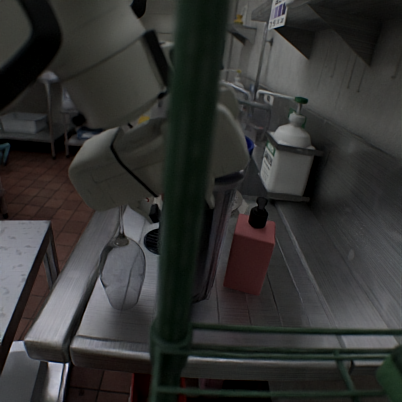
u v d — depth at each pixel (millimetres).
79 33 187
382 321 499
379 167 559
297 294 563
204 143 134
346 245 658
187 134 129
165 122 260
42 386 981
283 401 953
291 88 1193
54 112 3633
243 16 2574
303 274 620
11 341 575
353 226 637
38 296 1535
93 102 218
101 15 187
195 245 163
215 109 131
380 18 573
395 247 494
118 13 196
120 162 270
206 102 124
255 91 1666
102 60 198
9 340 566
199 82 119
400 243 482
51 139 3124
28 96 3523
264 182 927
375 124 615
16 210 2243
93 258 560
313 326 494
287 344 455
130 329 447
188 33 110
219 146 270
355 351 239
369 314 512
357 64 698
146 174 295
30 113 3437
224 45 119
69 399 1097
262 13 808
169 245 160
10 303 608
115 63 203
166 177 144
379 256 535
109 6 189
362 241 596
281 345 453
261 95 1614
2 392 860
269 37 1607
